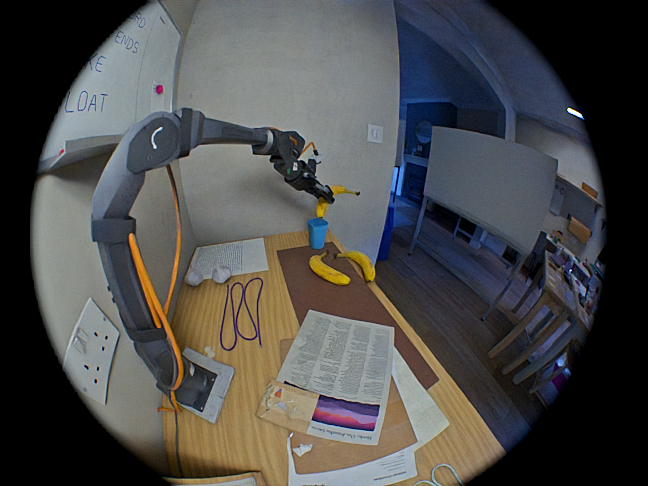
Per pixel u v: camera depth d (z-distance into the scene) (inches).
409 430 5.49
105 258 2.96
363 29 15.97
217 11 7.39
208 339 11.98
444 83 63.95
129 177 3.31
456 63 37.14
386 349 12.16
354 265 22.76
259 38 13.73
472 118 80.40
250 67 16.37
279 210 29.59
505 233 31.78
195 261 21.44
